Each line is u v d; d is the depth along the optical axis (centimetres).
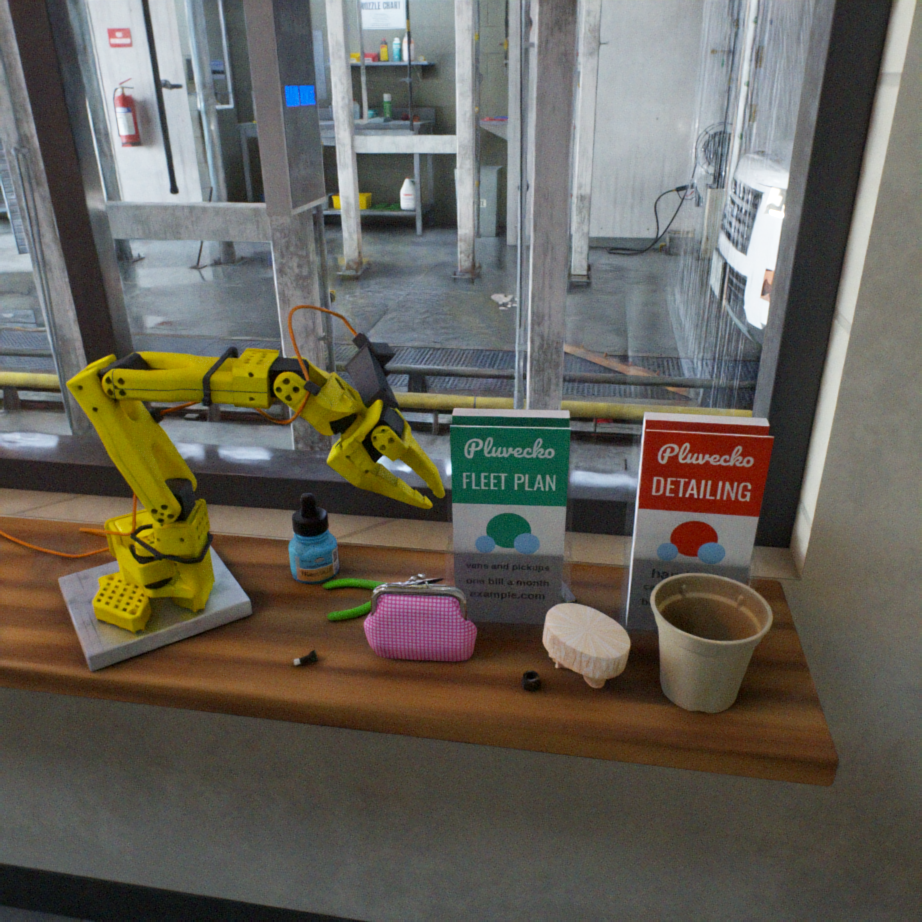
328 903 117.6
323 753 104.8
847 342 72.1
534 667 70.5
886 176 65.7
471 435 65.7
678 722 64.3
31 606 79.5
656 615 63.2
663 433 64.1
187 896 121.9
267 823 112.5
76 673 70.8
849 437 75.3
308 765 106.2
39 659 72.2
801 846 97.5
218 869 118.7
